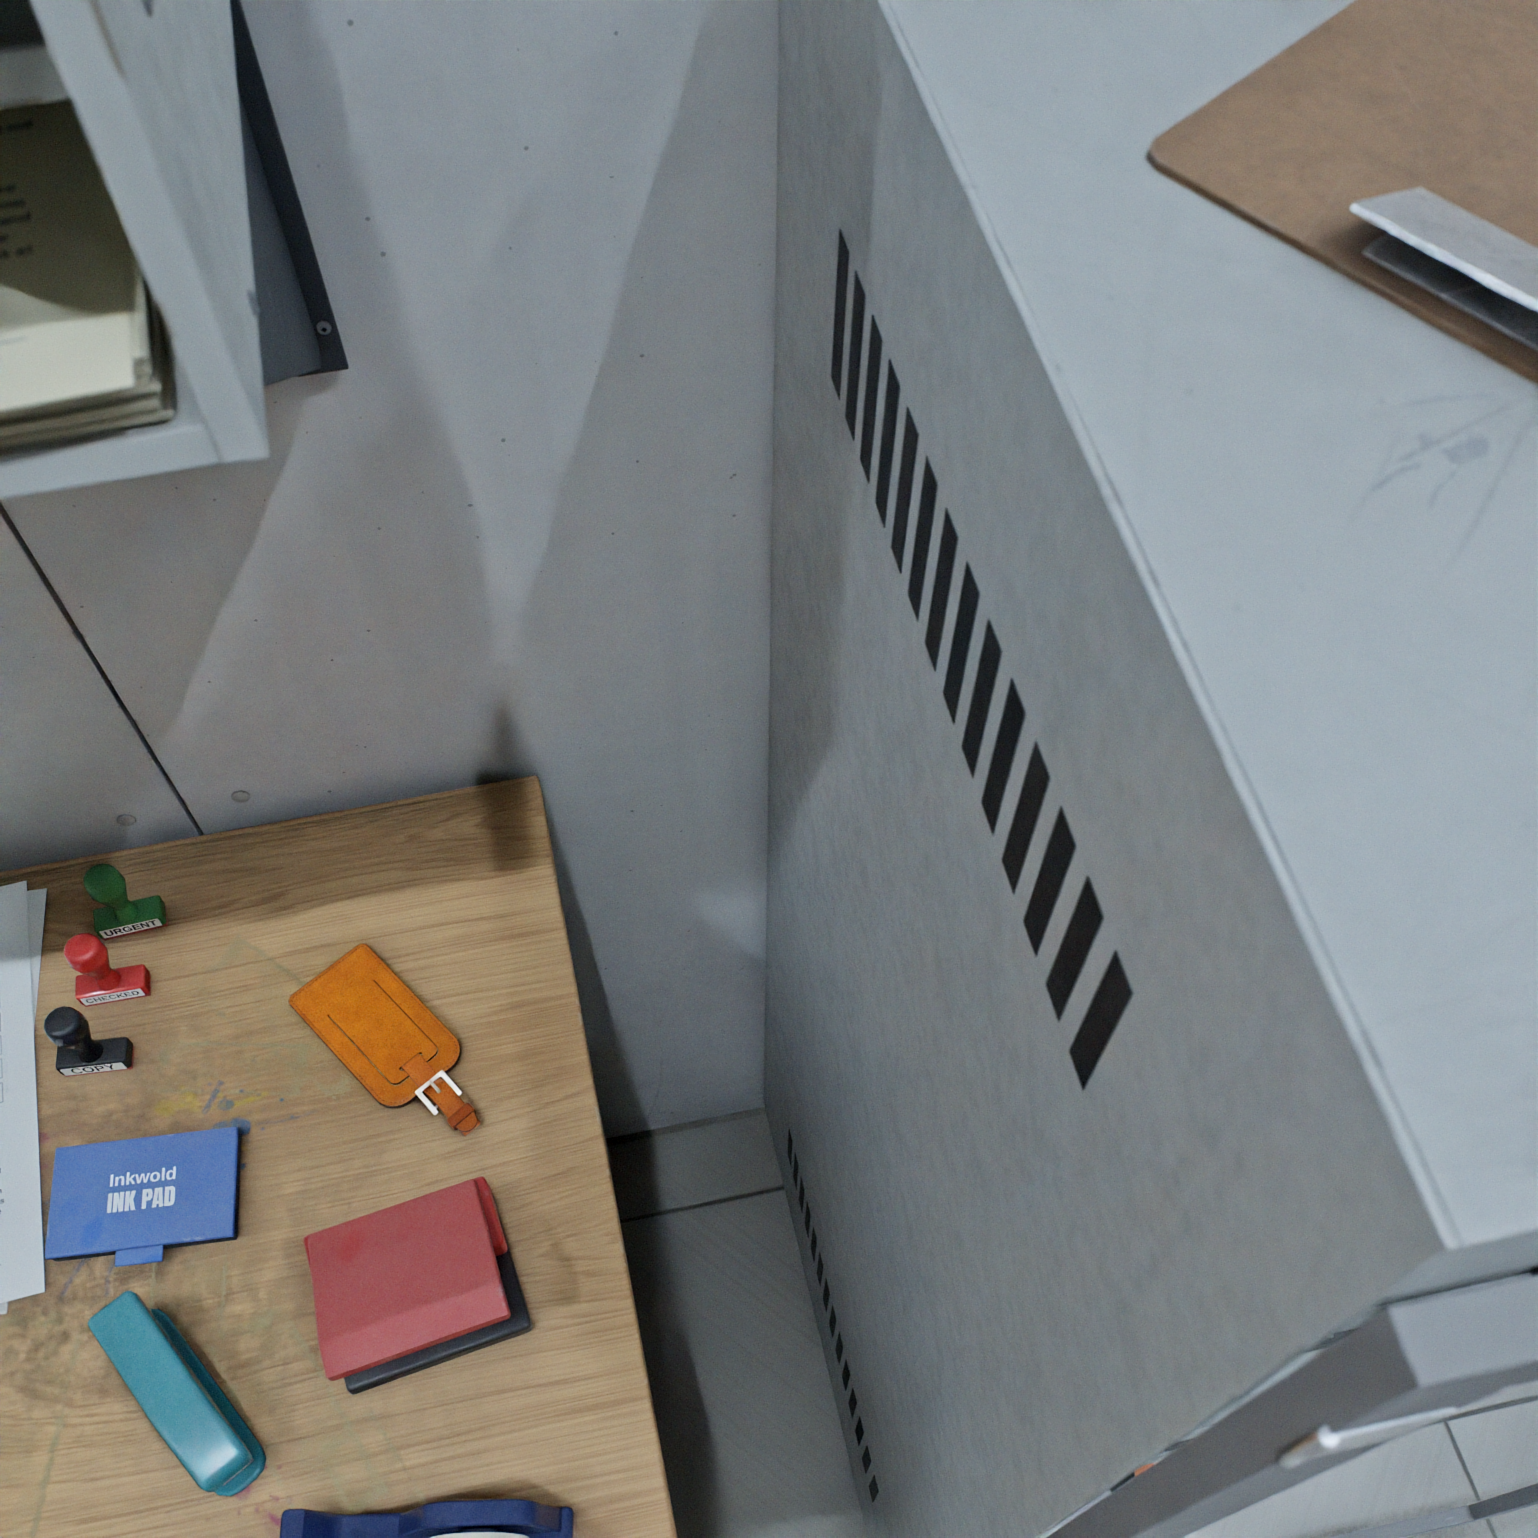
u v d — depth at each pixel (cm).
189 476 75.2
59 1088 90.8
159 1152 87.3
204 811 99.3
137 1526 78.6
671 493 83.1
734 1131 168.3
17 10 31.3
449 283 68.7
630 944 127.8
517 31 59.5
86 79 28.8
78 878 98.1
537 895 96.9
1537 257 39.4
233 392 35.6
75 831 98.3
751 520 86.2
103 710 88.8
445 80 60.6
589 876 116.7
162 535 78.1
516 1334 82.5
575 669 94.5
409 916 96.3
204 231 34.4
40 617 81.3
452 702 94.8
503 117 62.4
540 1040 91.9
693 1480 150.3
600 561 86.6
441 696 94.1
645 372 75.4
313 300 66.9
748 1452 151.6
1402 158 42.1
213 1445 76.1
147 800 97.0
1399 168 41.9
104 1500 79.3
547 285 69.9
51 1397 81.9
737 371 76.6
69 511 75.5
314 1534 74.4
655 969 132.8
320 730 94.5
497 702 95.8
